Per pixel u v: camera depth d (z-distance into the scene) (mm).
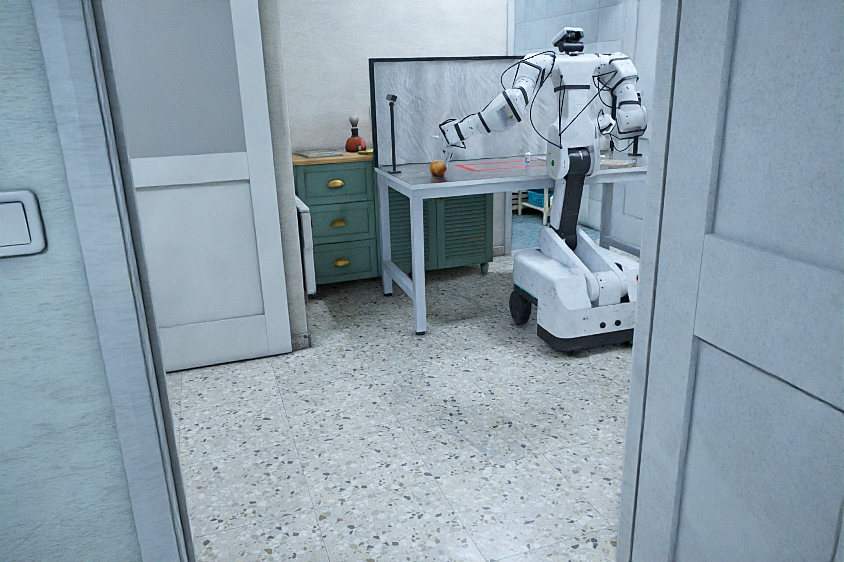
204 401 2607
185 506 1022
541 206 5646
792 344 897
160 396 959
